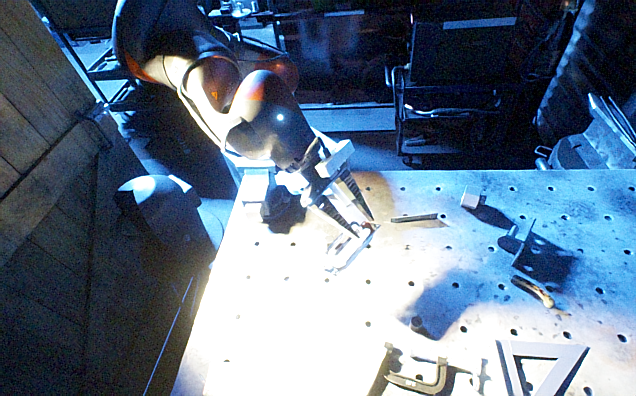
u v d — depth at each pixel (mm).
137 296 1447
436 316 732
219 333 758
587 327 685
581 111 1952
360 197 735
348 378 665
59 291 1085
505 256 808
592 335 675
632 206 862
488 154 2131
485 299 745
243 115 604
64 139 1066
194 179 2437
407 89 1836
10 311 940
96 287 1208
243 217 976
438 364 657
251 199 870
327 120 2737
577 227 839
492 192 940
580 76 1979
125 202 1124
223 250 907
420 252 839
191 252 1166
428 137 2267
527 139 2196
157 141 2788
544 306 722
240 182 1587
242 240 922
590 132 1463
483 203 884
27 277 983
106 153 1231
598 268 764
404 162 2295
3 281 920
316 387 653
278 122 614
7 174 921
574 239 818
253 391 669
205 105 636
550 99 2286
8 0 911
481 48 1684
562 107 2149
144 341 1472
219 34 885
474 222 881
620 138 1268
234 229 950
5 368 932
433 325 720
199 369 711
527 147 2148
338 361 690
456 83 1839
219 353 729
